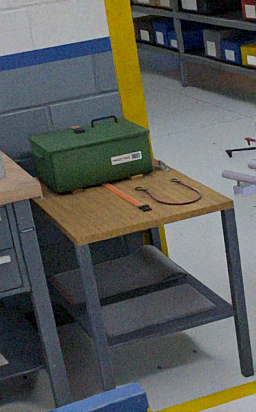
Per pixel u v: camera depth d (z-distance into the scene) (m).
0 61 3.221
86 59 3.330
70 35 3.280
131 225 2.738
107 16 3.301
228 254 2.907
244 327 3.005
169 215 2.776
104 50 3.343
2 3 3.160
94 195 3.064
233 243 2.886
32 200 3.123
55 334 2.862
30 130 3.341
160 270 3.334
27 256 2.744
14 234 2.712
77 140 3.128
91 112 3.402
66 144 3.095
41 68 3.282
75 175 3.101
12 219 2.695
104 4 3.288
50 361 2.887
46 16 3.228
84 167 3.103
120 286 3.281
